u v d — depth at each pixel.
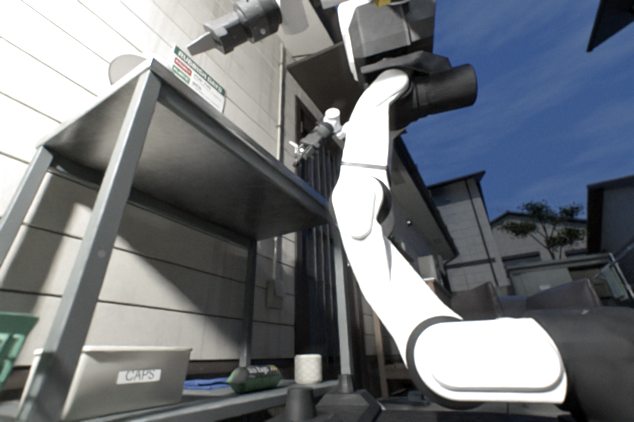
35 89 0.807
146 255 0.956
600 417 0.430
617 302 5.718
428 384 0.472
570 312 0.502
